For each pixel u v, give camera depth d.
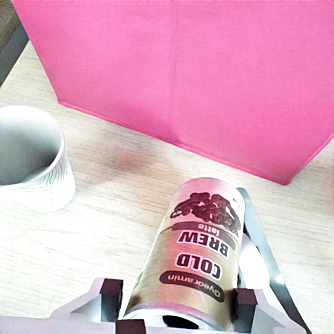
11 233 0.374
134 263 0.365
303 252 0.374
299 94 0.268
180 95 0.327
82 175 0.403
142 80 0.327
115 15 0.263
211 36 0.248
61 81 0.385
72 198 0.391
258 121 0.317
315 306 0.353
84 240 0.373
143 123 0.403
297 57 0.236
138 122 0.406
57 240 0.373
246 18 0.224
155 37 0.268
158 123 0.390
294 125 0.303
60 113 0.434
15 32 0.553
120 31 0.276
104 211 0.386
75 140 0.420
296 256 0.372
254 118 0.316
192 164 0.411
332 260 0.371
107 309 0.185
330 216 0.390
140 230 0.379
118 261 0.366
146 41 0.275
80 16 0.278
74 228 0.378
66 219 0.382
